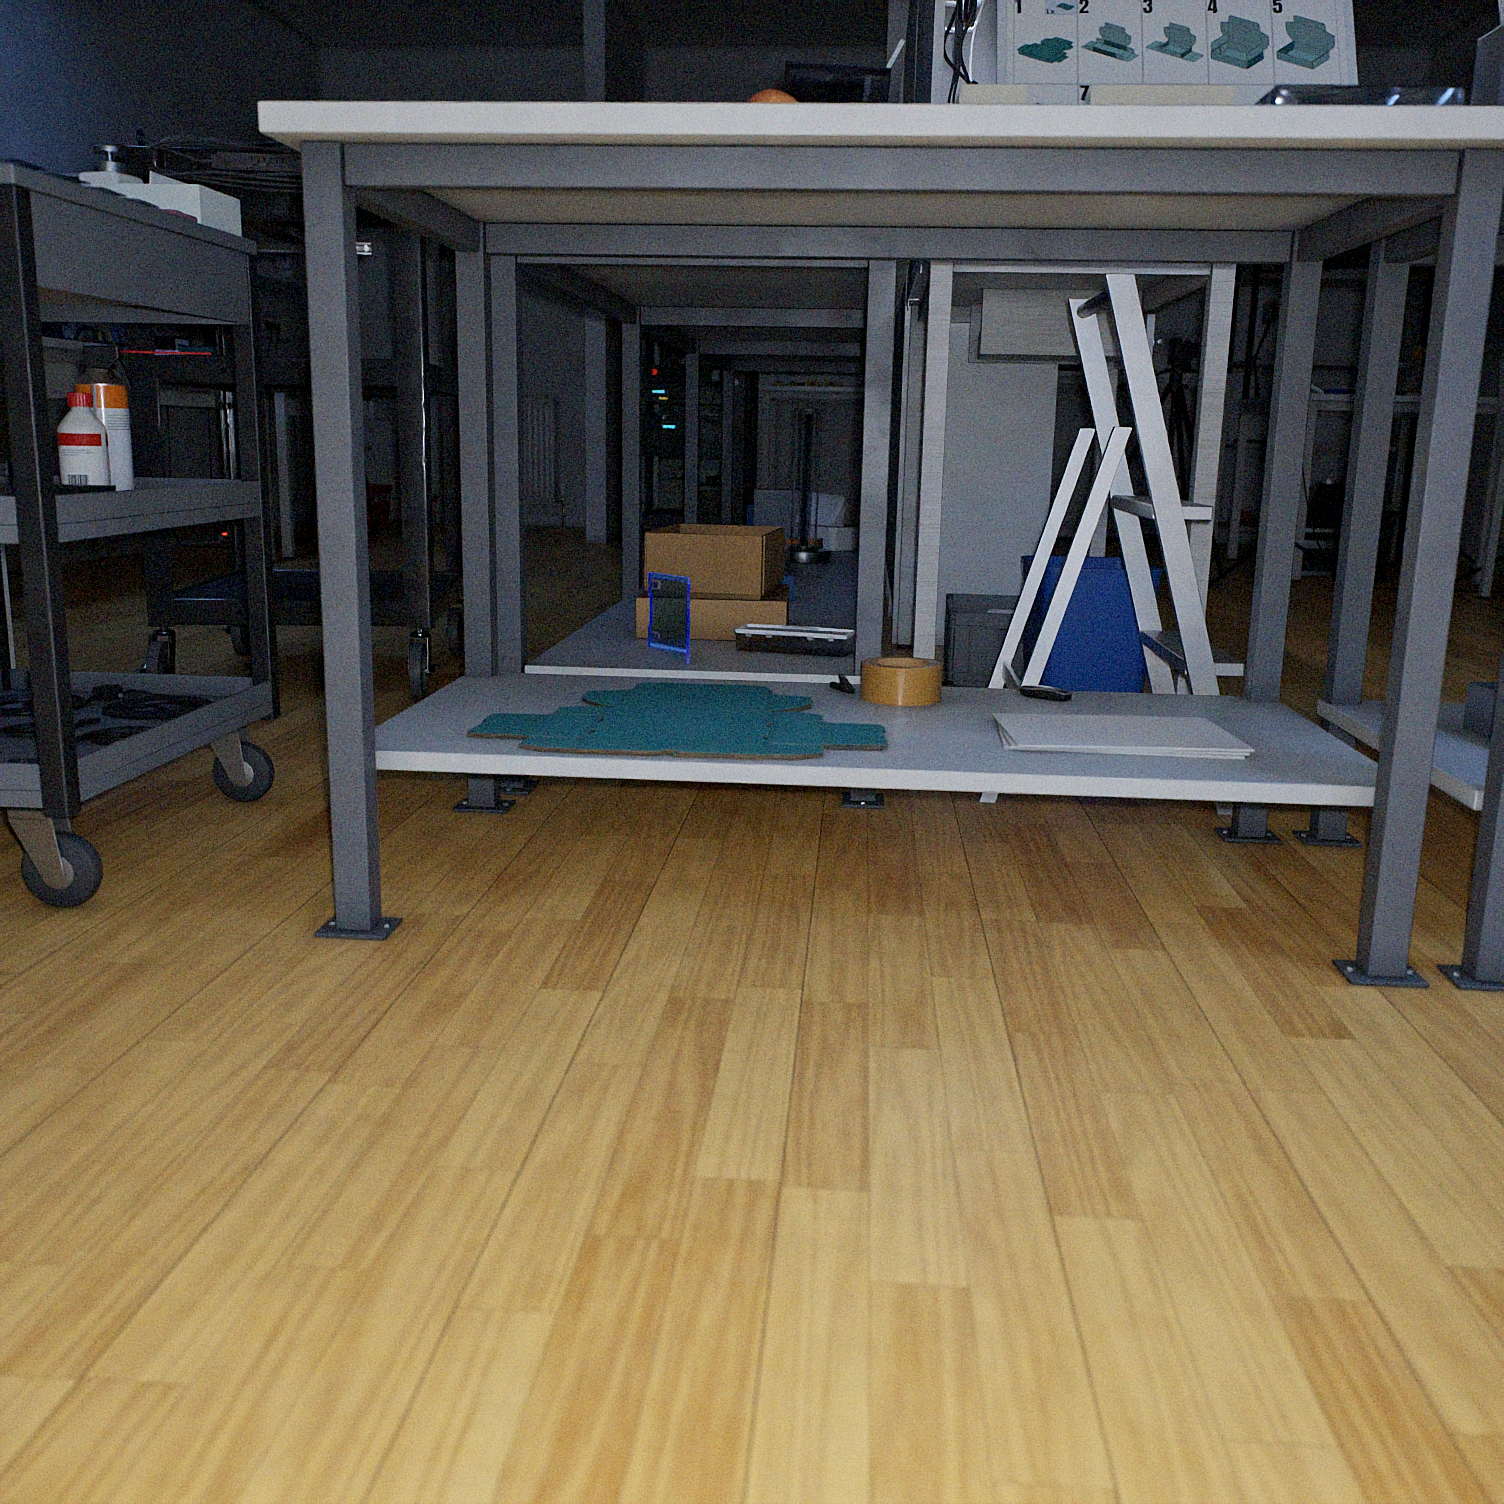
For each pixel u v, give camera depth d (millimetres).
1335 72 1793
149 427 2834
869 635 2146
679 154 1402
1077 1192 1080
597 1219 1030
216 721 1957
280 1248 986
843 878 1835
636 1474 779
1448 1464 799
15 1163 1091
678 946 1581
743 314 3193
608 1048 1316
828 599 3152
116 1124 1155
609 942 1589
